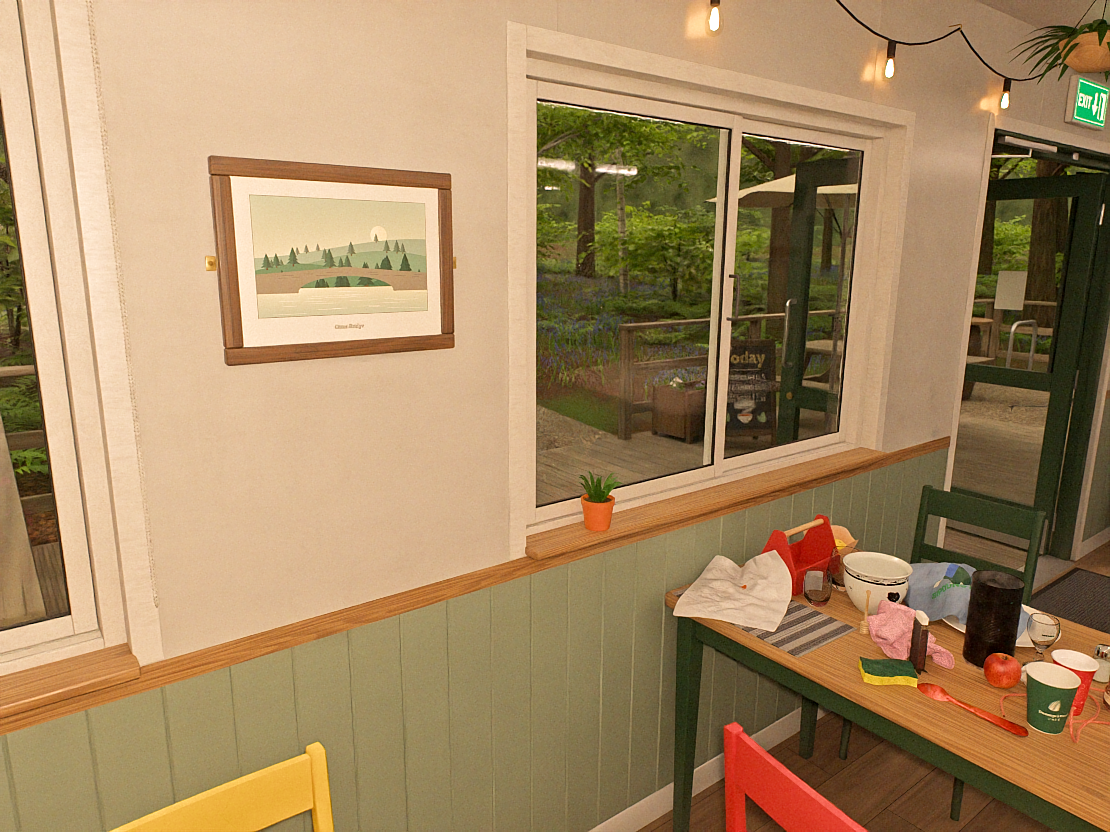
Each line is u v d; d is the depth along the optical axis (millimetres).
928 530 3016
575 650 1922
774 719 2558
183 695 1343
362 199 1375
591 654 1960
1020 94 2863
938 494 2562
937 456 2953
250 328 1295
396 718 1627
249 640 1398
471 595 1693
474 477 1648
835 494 2546
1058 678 1485
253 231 1271
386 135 1397
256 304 1294
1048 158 3260
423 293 1481
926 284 2682
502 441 1677
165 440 1258
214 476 1315
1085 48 2184
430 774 1709
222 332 1277
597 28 1640
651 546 2030
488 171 1539
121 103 1140
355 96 1350
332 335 1384
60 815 1255
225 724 1399
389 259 1426
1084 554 4245
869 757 2533
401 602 1582
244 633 1396
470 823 1808
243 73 1234
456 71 1459
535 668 1849
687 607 1951
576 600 1894
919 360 2745
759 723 2505
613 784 2105
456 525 1641
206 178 1227
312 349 1361
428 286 1485
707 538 2169
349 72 1336
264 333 1310
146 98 1158
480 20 1471
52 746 1229
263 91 1256
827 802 1103
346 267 1378
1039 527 2332
